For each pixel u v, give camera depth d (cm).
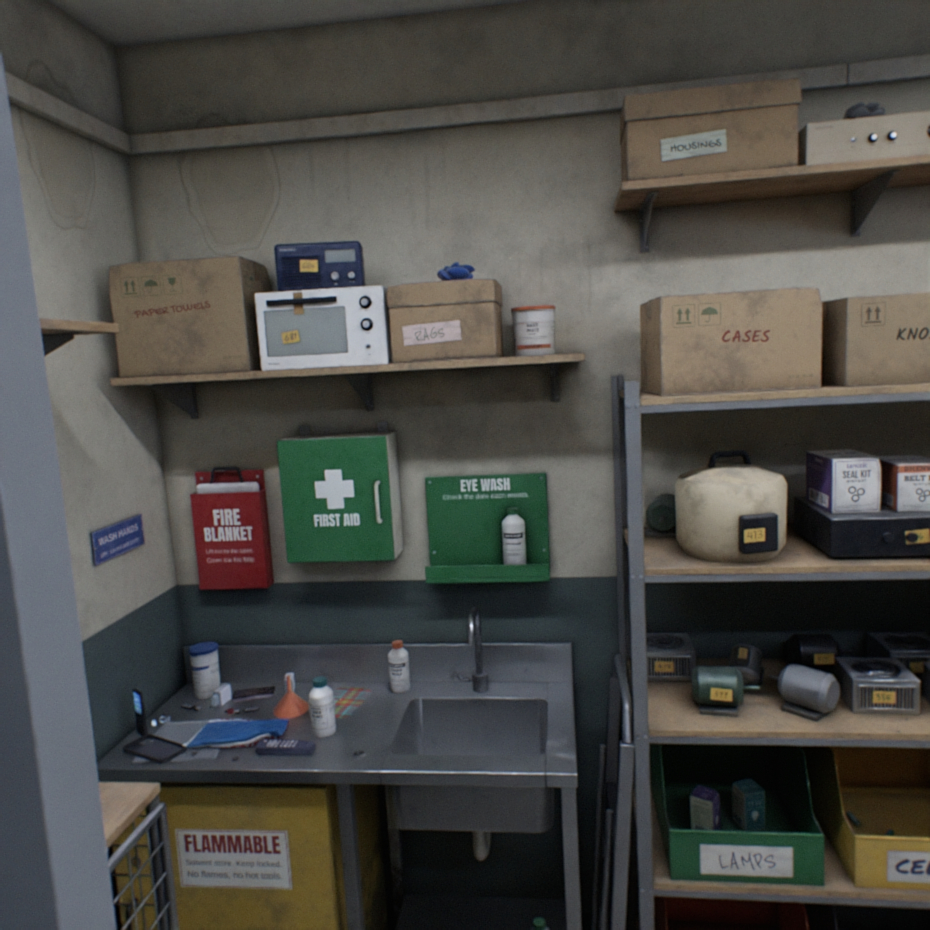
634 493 175.0
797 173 176.9
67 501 190.5
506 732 221.6
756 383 174.4
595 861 226.2
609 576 224.3
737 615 221.3
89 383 201.1
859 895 182.6
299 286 202.4
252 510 228.9
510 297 216.2
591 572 224.7
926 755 217.3
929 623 215.1
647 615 224.6
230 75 216.8
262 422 230.4
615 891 188.4
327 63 213.1
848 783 221.1
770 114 177.4
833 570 172.5
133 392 221.4
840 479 178.6
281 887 195.4
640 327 202.9
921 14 194.1
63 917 31.9
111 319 212.1
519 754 222.1
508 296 216.2
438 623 232.8
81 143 202.3
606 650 227.6
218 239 224.0
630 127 182.2
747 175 178.2
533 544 223.8
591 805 235.2
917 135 175.5
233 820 194.4
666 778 227.6
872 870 183.1
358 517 216.3
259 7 200.2
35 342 31.7
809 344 172.4
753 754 223.3
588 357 215.9
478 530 225.2
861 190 197.5
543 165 210.0
